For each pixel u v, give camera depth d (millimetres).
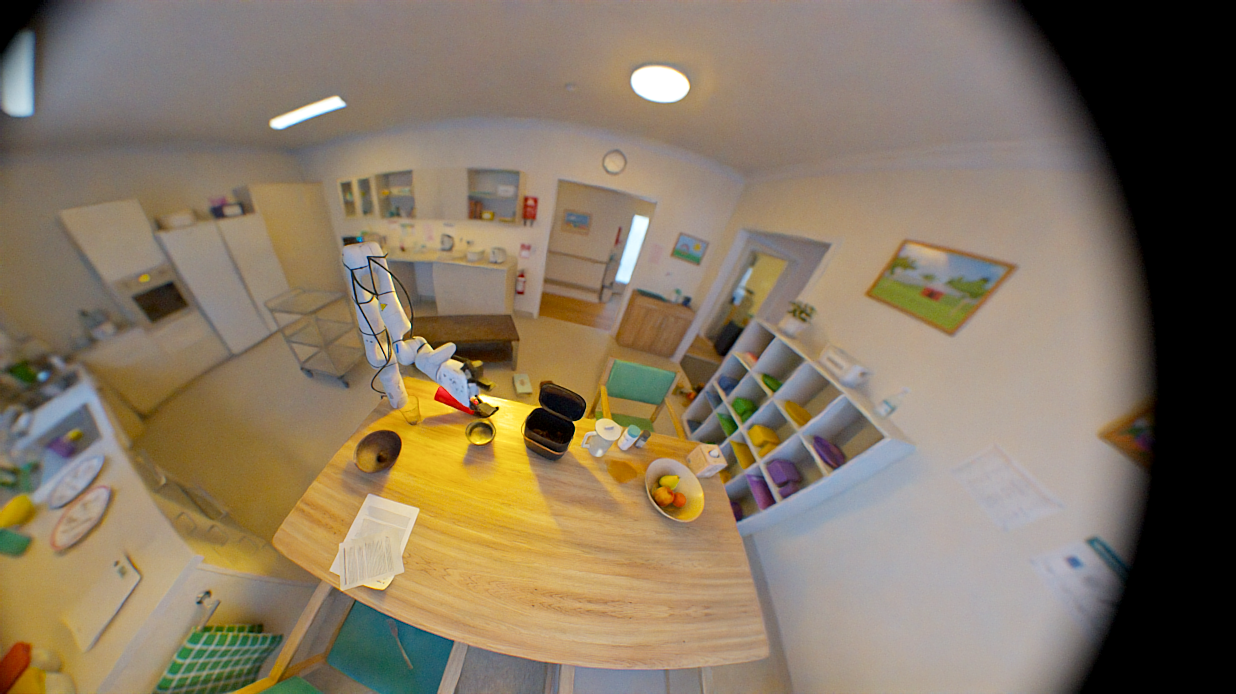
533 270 3130
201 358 1602
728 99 769
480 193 2311
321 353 2081
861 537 586
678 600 538
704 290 2598
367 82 984
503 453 904
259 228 1821
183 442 1097
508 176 2314
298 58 559
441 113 1698
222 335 1765
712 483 887
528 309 3569
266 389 1759
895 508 480
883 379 642
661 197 2145
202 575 295
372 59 750
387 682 442
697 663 396
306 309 1482
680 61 632
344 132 1866
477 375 503
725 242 2176
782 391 1092
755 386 1438
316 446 1465
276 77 637
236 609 364
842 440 816
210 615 261
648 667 402
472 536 650
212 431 1267
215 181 1327
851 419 762
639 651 435
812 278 1093
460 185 2239
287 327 2677
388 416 949
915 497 412
